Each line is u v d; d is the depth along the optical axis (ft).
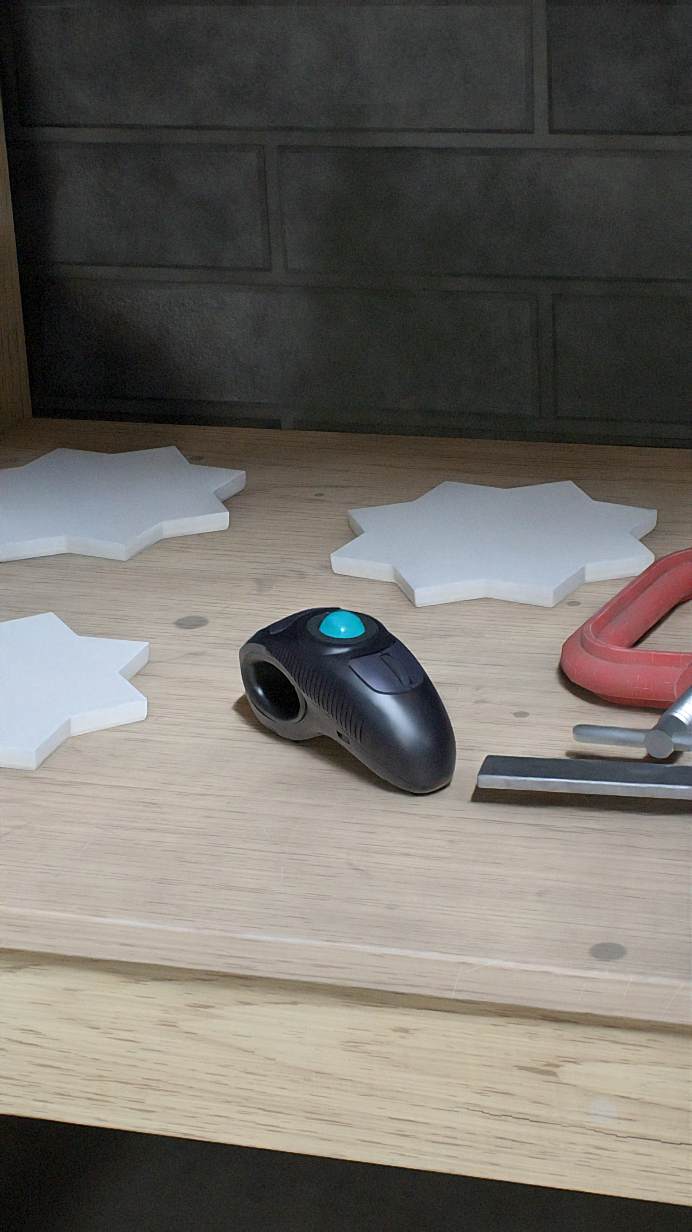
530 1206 3.669
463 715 3.249
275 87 4.462
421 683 3.041
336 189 4.496
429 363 4.561
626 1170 2.750
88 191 4.635
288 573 3.742
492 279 4.467
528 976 2.668
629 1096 2.716
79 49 4.543
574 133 4.342
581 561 3.644
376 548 3.733
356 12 4.372
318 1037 2.805
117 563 3.815
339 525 3.921
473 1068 2.760
